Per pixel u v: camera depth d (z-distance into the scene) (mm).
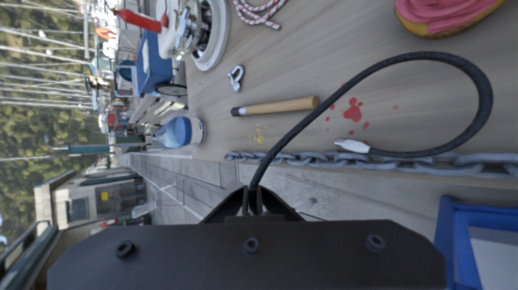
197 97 535
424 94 154
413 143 162
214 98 452
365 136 191
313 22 230
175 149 2003
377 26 177
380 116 180
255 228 57
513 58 120
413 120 161
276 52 282
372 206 903
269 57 295
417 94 158
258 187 122
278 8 270
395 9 144
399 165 165
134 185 7158
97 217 5873
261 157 301
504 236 486
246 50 340
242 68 345
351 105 200
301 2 242
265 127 311
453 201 687
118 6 5788
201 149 534
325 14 217
